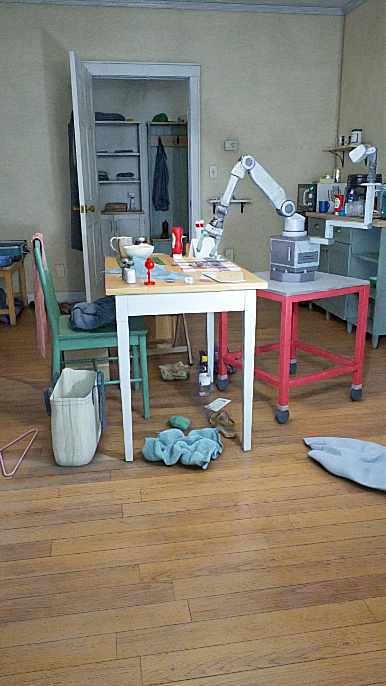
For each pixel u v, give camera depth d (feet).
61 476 6.946
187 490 6.595
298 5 15.726
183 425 8.161
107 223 21.083
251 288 6.744
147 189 22.096
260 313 15.560
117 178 21.138
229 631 4.509
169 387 9.955
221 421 8.402
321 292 8.163
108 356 10.013
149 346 12.498
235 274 7.279
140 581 5.090
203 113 16.316
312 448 7.517
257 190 17.230
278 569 5.227
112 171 21.591
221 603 4.811
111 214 21.038
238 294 6.879
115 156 21.451
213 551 5.494
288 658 4.246
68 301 17.195
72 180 15.292
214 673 4.124
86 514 6.137
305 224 15.507
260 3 15.514
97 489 6.639
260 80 16.315
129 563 5.334
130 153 20.687
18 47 15.043
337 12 16.090
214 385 10.029
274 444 7.734
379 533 5.746
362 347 8.967
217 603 4.812
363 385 9.946
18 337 13.367
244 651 4.315
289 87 16.506
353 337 13.040
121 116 20.314
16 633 4.513
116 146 21.352
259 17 15.821
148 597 4.891
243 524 5.924
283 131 16.845
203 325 14.306
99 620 4.638
